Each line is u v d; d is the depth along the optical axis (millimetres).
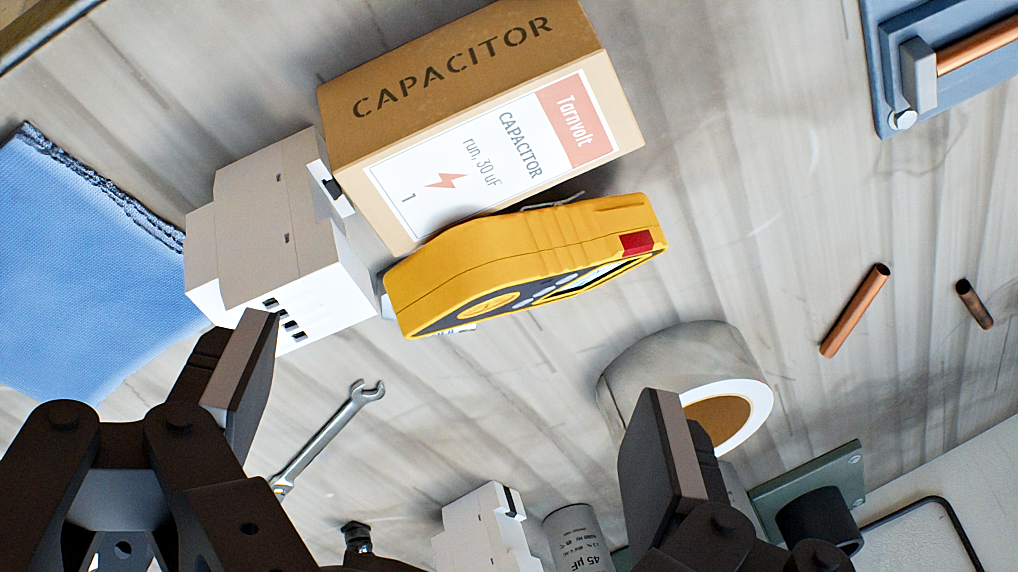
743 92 424
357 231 432
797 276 558
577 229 388
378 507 647
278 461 568
